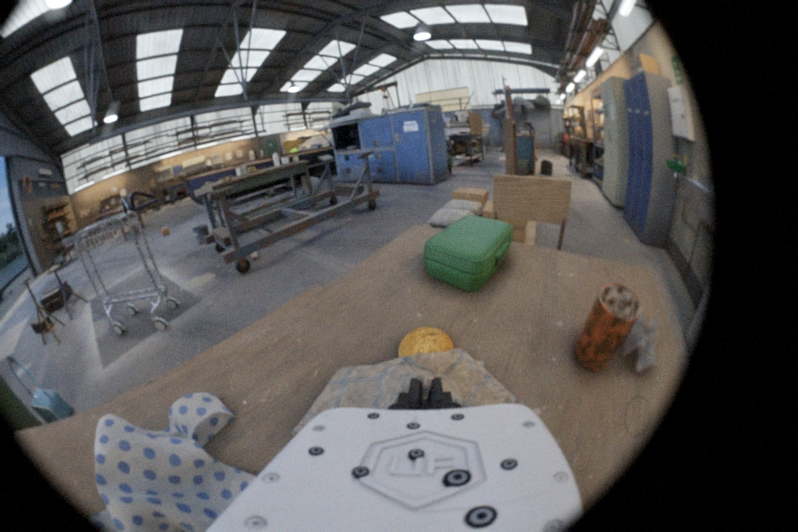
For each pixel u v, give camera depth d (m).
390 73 13.778
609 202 1.868
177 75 6.704
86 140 6.712
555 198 0.684
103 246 4.552
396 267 0.502
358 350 0.308
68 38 1.715
